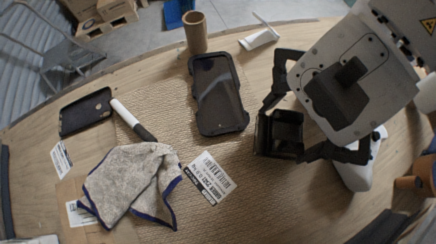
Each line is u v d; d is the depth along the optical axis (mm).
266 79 305
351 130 123
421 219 197
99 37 1550
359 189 208
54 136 272
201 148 261
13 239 152
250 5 1651
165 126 273
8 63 639
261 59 320
